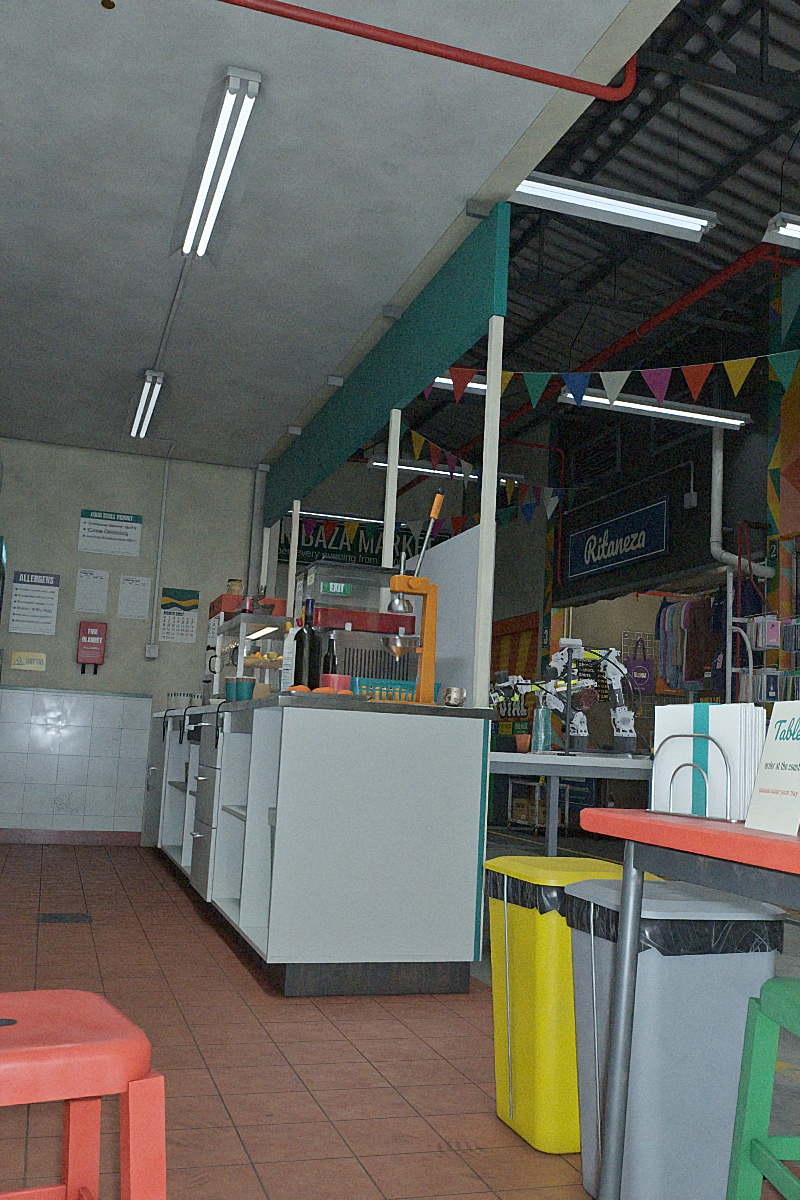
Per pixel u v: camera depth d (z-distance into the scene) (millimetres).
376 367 5278
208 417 6812
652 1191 1780
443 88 3286
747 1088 1696
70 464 7657
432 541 14194
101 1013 1286
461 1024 3129
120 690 7600
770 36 5960
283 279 4710
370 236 4269
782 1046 3072
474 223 4119
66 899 5030
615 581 10183
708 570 8733
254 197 4009
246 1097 2395
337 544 13790
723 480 8642
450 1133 2238
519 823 11505
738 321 8641
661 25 5932
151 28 3078
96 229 4332
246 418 6791
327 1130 2218
